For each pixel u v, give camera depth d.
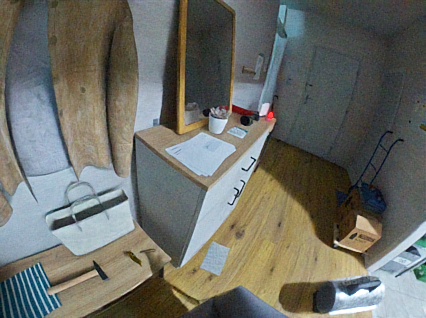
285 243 0.955
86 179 0.479
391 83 1.162
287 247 0.913
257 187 1.667
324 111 2.392
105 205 0.528
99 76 0.338
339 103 2.177
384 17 0.866
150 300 0.472
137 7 0.424
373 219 0.638
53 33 0.193
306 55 2.425
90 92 0.331
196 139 0.621
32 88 0.234
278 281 0.621
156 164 0.538
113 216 0.484
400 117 0.872
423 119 0.436
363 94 1.825
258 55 1.451
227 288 0.615
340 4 1.369
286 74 2.670
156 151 0.513
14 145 0.219
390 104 1.156
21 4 0.119
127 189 0.675
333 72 2.157
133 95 0.369
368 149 1.565
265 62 1.725
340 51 1.972
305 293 0.452
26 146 0.246
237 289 0.263
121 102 0.374
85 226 0.385
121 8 0.311
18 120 0.216
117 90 0.367
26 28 0.171
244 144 0.653
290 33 2.516
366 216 0.705
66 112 0.288
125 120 0.387
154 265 0.466
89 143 0.381
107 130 0.423
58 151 0.333
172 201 0.526
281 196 1.537
